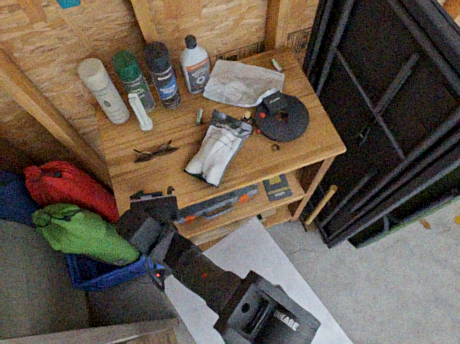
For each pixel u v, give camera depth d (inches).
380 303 62.28
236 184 36.12
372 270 64.62
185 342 60.68
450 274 63.92
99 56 39.17
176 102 39.47
